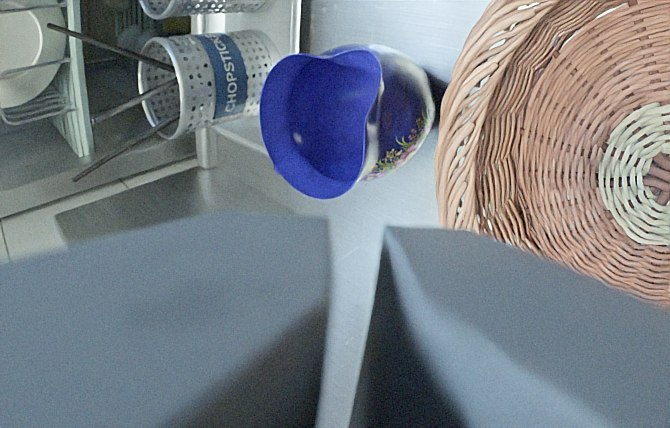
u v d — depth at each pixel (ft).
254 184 1.682
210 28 1.521
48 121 2.620
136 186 1.643
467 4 0.856
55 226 1.352
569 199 0.726
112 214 1.419
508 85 0.678
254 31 1.355
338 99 1.088
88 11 5.586
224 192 1.645
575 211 0.707
